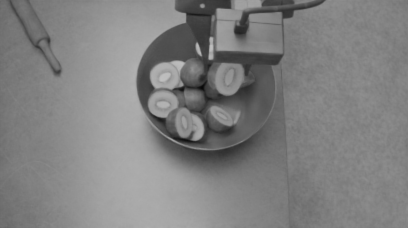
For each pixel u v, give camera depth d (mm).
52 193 842
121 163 867
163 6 973
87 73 919
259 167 877
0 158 857
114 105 901
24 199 836
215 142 870
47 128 880
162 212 843
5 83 904
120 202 845
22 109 889
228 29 422
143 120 894
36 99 897
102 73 920
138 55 935
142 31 952
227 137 876
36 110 890
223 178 868
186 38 867
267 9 387
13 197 835
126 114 896
